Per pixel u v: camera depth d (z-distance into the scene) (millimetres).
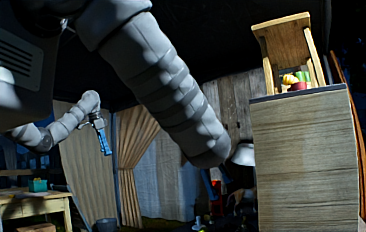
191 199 3278
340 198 453
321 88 482
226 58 2201
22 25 209
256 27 621
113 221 2639
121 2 209
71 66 2230
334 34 3239
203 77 2418
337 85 459
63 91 2550
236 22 1749
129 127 3078
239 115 2055
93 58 2329
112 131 3208
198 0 1620
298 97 516
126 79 286
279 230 535
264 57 641
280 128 543
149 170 3746
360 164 1396
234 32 1851
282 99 539
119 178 3185
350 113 443
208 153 385
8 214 1265
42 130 619
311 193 495
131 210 3059
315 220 485
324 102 479
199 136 356
